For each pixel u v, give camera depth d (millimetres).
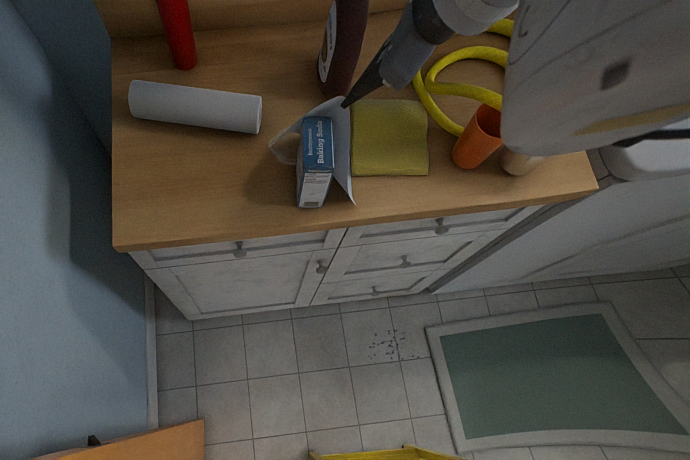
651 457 1380
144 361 1334
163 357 1453
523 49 262
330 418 1396
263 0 756
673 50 219
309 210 696
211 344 1466
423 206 698
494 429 1376
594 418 1393
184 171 716
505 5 345
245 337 1473
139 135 736
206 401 1412
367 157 712
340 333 1477
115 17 758
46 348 718
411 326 1484
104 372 979
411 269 1107
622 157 713
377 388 1424
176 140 734
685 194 854
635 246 1129
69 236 859
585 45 232
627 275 1536
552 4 251
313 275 1047
